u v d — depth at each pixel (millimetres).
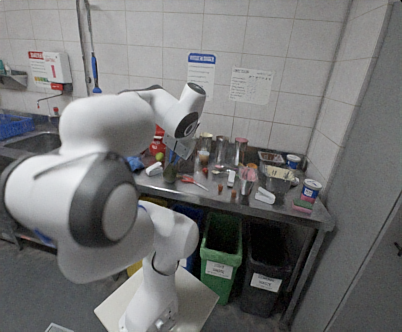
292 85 1329
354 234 858
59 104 1788
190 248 514
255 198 1087
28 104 1864
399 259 724
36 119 1890
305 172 1460
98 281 1545
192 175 1264
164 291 620
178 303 723
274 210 1000
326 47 1209
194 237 522
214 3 1253
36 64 1686
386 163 734
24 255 1682
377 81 841
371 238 757
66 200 223
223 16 1269
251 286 1300
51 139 1780
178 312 689
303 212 1011
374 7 881
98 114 279
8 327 1210
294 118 1403
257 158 1555
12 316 1271
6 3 1540
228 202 1030
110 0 1376
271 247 1585
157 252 542
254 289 1305
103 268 311
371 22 897
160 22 1361
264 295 1307
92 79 1628
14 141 1511
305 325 1165
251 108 1443
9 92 1862
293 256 1457
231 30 1288
